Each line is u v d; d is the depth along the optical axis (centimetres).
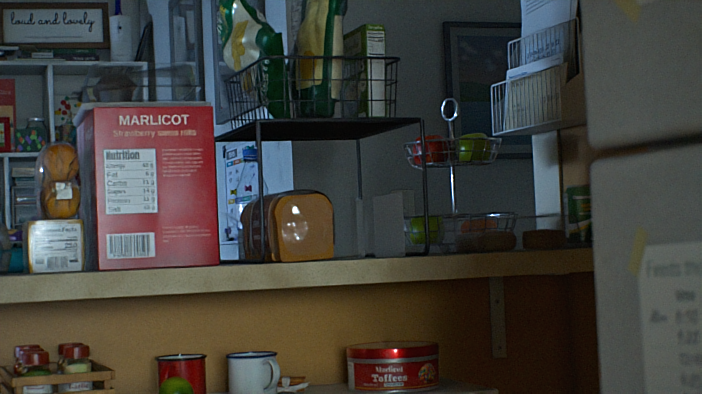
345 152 348.6
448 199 357.9
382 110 212.9
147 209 201.3
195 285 191.7
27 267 205.0
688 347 98.4
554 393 247.7
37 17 533.6
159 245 201.6
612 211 109.3
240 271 194.1
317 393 218.0
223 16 222.2
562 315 249.2
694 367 97.7
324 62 208.9
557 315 248.8
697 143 108.0
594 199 112.1
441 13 360.3
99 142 199.7
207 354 225.6
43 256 201.8
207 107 205.1
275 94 213.7
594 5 111.2
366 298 236.0
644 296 104.5
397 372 214.0
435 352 218.6
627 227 107.0
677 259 99.7
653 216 103.2
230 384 209.1
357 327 235.1
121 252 199.8
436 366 219.0
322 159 346.3
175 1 477.5
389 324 237.2
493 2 365.9
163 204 202.1
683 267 98.9
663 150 102.9
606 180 110.1
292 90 218.6
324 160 346.5
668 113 100.7
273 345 229.7
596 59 111.1
